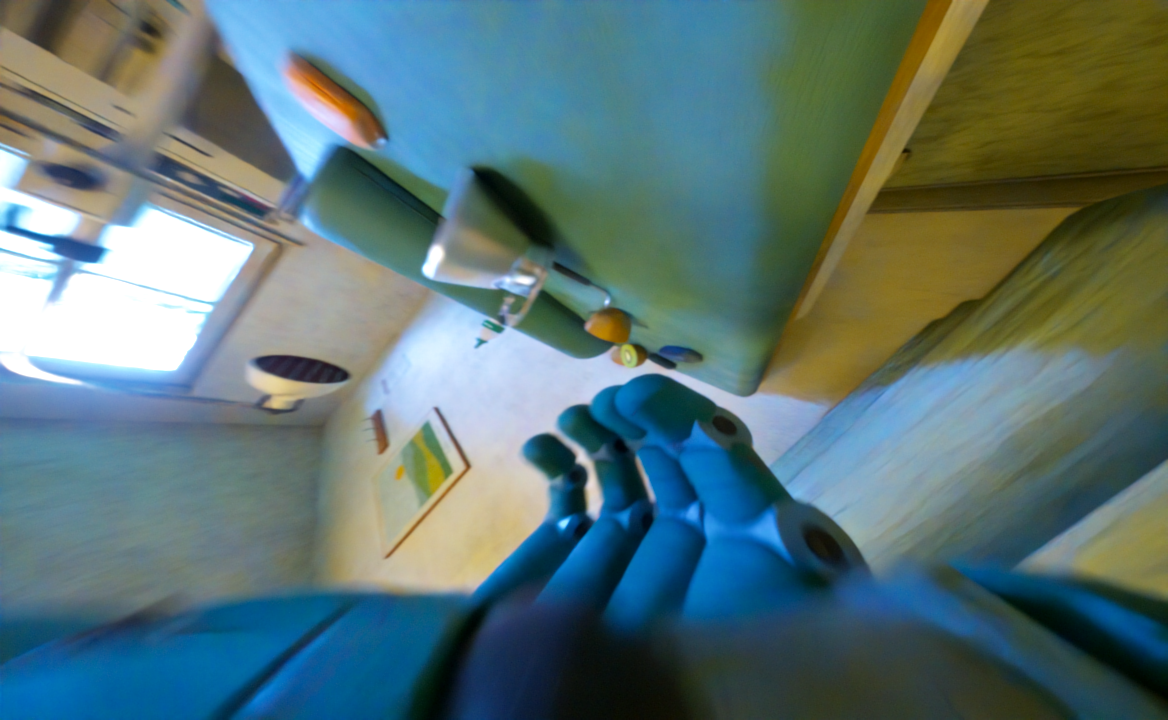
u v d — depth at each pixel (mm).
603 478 88
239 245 1262
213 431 1513
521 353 903
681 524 63
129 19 743
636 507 80
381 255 268
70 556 863
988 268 362
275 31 103
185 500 1149
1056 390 129
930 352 180
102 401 1252
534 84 70
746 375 271
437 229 252
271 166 1117
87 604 795
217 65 920
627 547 71
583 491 96
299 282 1398
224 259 1259
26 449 1056
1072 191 340
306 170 383
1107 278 138
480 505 725
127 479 1121
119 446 1220
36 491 962
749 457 54
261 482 1375
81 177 343
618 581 65
